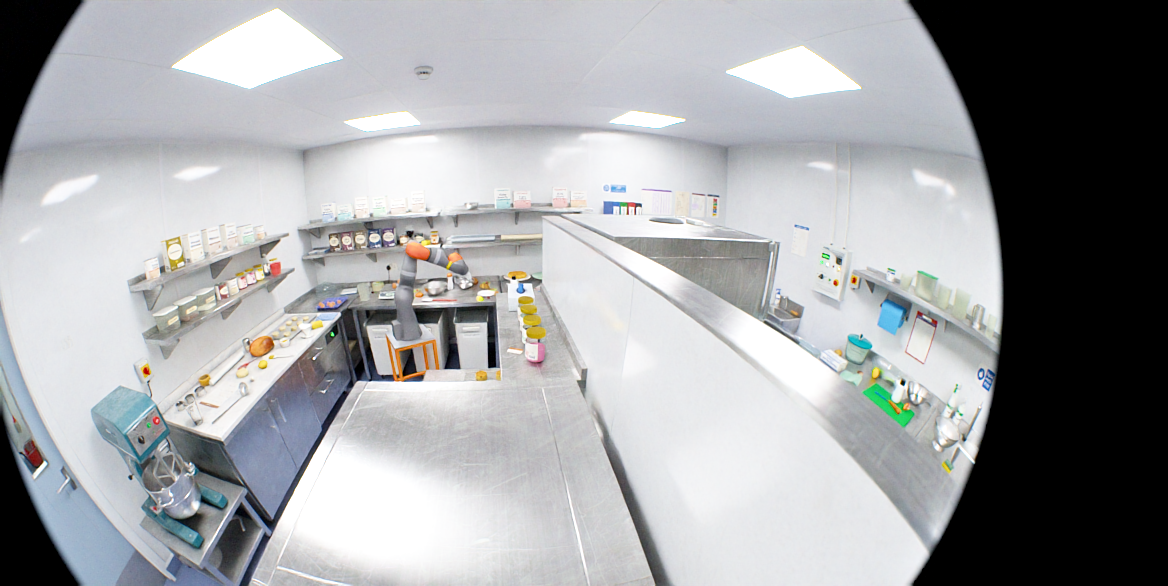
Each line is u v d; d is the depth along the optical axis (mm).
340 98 1653
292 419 1951
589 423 688
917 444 75
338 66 1166
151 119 851
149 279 1146
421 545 409
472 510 482
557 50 1213
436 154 3239
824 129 1356
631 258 694
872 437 115
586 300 941
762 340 294
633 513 539
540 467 575
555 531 432
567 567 364
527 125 3141
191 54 572
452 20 910
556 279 1387
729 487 276
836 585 74
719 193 3376
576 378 954
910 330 944
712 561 262
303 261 3327
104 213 823
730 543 242
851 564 72
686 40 899
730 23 660
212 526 966
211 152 1719
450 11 840
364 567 356
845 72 556
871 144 1122
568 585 333
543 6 817
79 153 532
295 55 933
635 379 594
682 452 399
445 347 3519
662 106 1995
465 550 404
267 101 1345
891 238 1119
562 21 923
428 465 586
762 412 247
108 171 794
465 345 3195
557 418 715
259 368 1872
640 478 532
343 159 3208
